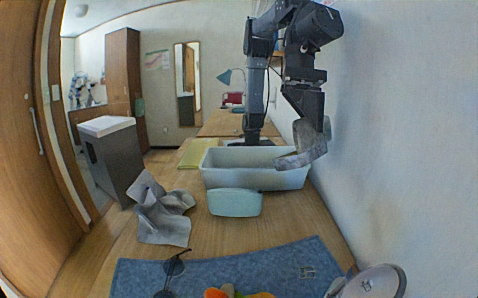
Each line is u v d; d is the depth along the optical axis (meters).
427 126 0.120
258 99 0.582
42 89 0.615
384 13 0.146
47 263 0.451
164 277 0.209
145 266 0.221
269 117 1.248
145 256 0.245
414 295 0.071
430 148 0.116
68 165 0.957
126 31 1.811
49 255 0.514
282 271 0.231
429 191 0.111
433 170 0.109
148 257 0.244
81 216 1.023
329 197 0.377
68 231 0.839
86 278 0.641
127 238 0.274
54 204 0.756
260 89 0.566
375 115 0.223
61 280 0.480
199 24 2.200
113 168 1.339
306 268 0.231
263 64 0.522
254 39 0.481
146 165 2.379
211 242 0.297
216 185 0.439
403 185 0.159
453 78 0.069
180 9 2.077
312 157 0.314
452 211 0.069
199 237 0.306
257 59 0.507
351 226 0.271
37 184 0.606
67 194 0.900
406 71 0.142
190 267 0.236
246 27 0.468
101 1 1.261
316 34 0.216
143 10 2.014
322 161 0.427
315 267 0.230
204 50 2.365
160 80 2.509
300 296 0.183
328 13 0.197
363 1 0.180
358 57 0.245
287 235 0.311
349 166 0.302
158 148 2.944
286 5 0.249
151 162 2.474
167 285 0.196
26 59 0.383
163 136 2.869
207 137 0.843
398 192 0.167
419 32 0.098
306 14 0.214
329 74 0.366
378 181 0.213
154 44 2.275
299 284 0.204
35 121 0.589
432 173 0.110
